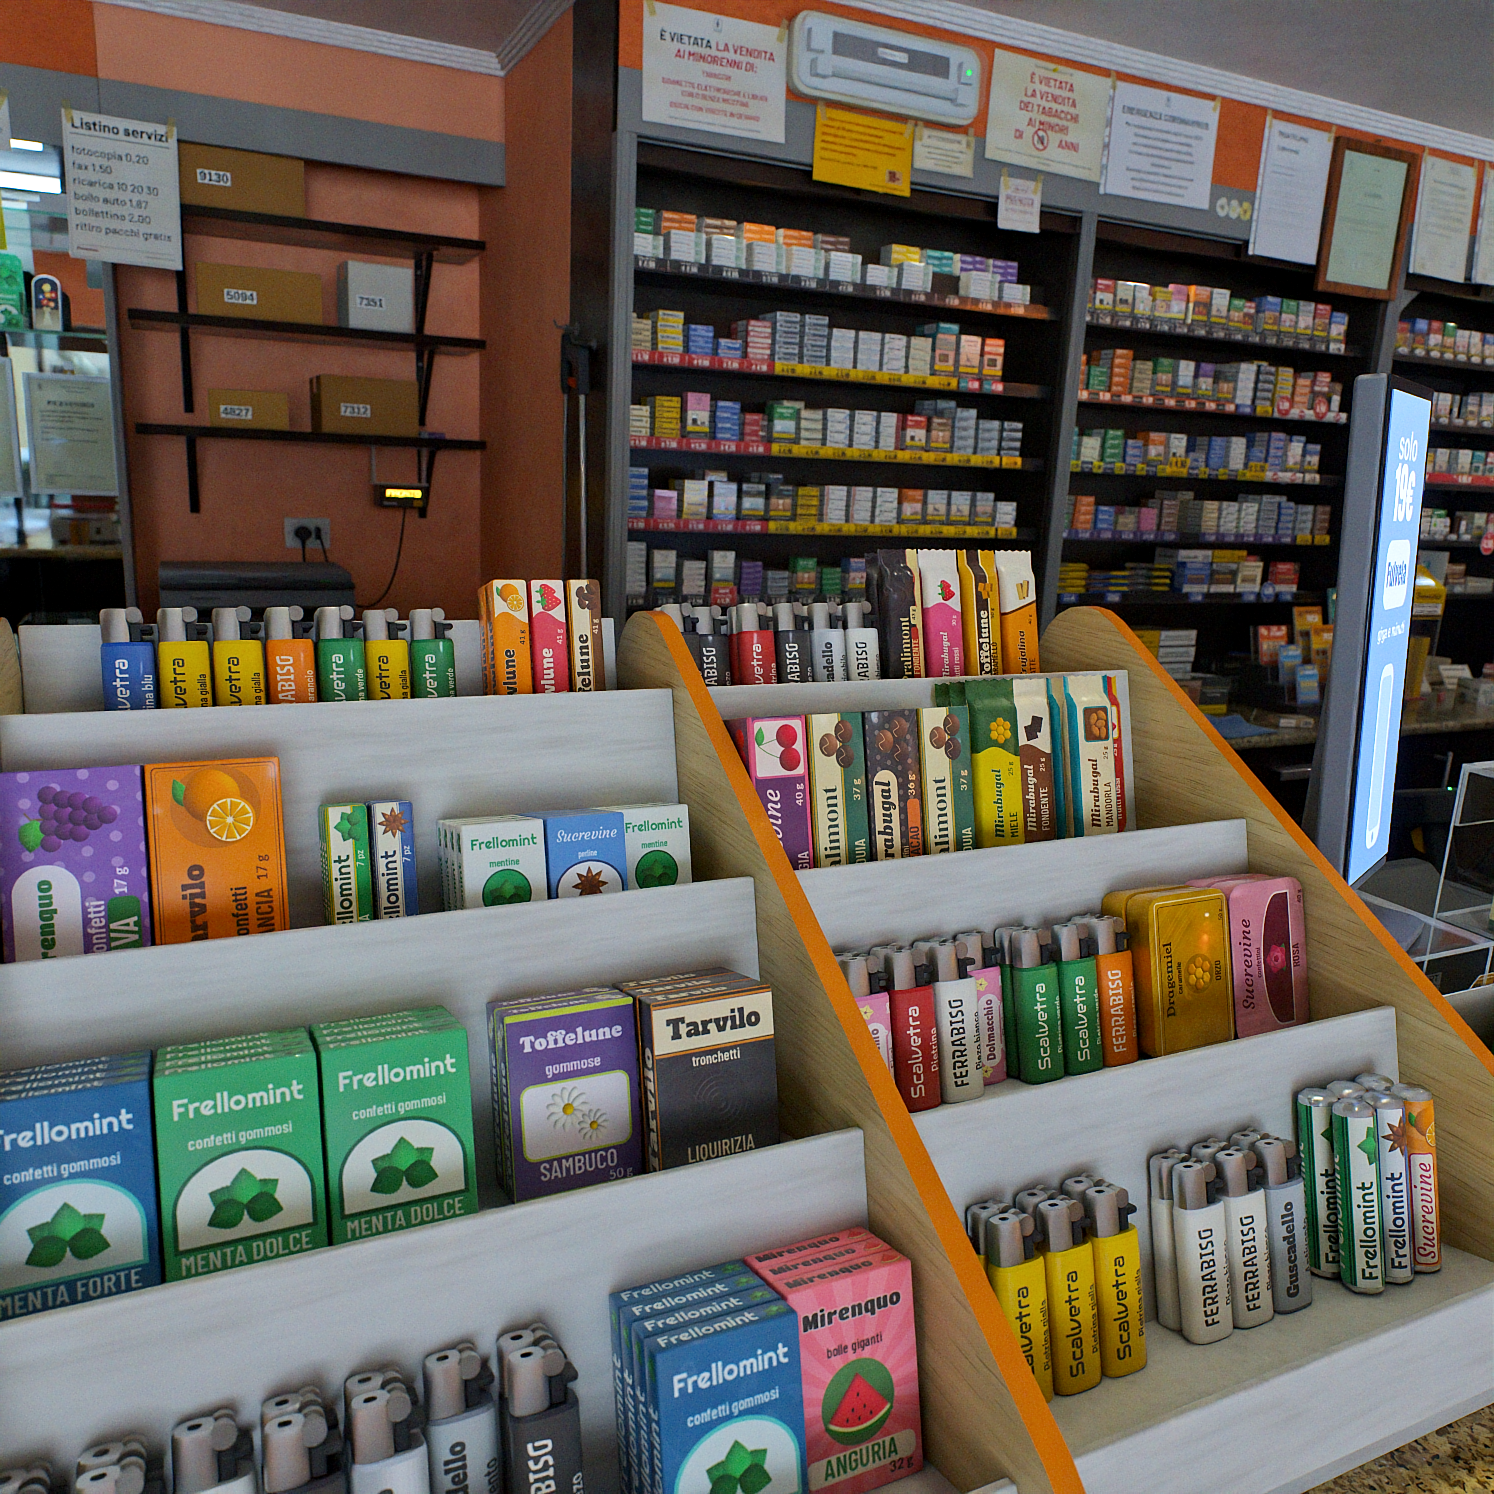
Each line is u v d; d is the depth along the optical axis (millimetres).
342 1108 450
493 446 3213
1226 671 3348
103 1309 378
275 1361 399
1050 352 2831
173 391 3003
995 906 646
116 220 2614
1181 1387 509
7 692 564
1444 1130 623
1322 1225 594
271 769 540
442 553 3382
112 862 511
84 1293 412
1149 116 2715
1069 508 2978
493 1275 431
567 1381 416
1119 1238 521
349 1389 400
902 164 2477
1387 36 2482
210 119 2649
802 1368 441
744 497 2562
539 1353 415
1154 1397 503
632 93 2214
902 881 620
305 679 646
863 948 610
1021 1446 412
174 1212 424
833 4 2340
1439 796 1378
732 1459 414
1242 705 3165
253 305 2807
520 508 2997
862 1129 501
